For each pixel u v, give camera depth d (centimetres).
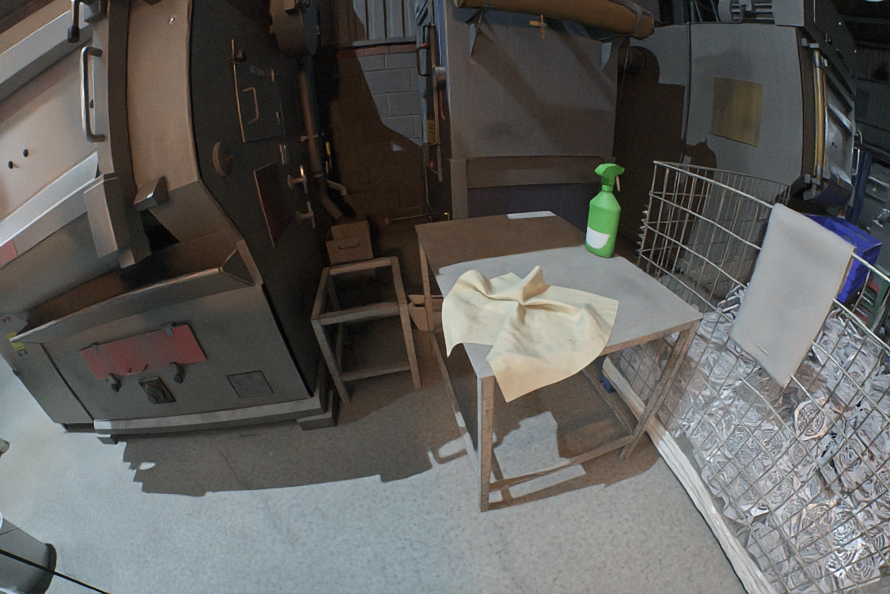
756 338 52.6
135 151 40.3
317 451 103.5
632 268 80.8
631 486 87.3
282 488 89.7
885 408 35.0
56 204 29.0
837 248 30.3
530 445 104.9
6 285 26.5
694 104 146.4
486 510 85.3
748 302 54.2
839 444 39.3
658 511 78.1
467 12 97.0
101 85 25.1
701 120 146.3
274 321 88.7
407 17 196.8
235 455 98.4
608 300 67.9
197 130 45.8
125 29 24.0
